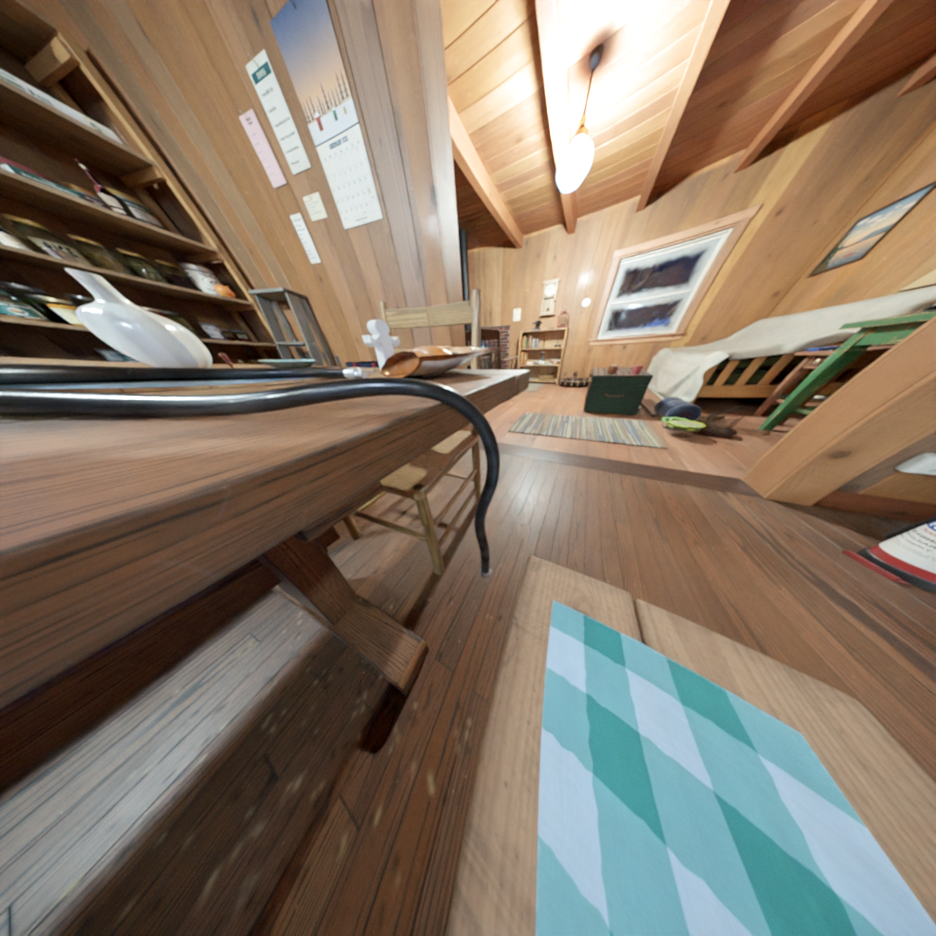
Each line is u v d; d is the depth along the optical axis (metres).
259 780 0.470
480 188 2.481
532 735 0.211
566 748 0.206
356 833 0.424
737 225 2.943
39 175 1.408
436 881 0.398
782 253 2.944
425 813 0.428
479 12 1.634
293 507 0.102
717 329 3.349
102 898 0.435
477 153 2.319
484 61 1.793
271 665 0.586
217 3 1.109
